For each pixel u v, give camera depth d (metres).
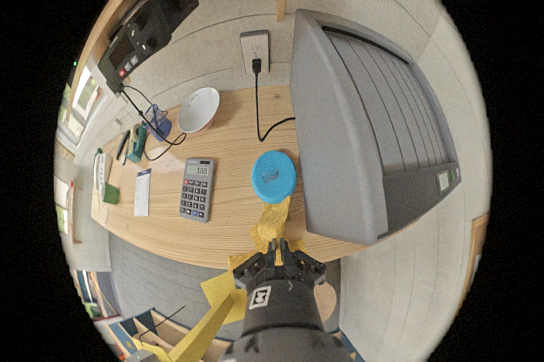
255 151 0.369
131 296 0.796
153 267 1.006
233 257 0.286
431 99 0.161
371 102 0.154
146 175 0.355
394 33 0.188
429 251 0.224
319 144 0.195
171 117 0.419
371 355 0.286
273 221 0.263
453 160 0.110
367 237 0.086
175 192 0.341
